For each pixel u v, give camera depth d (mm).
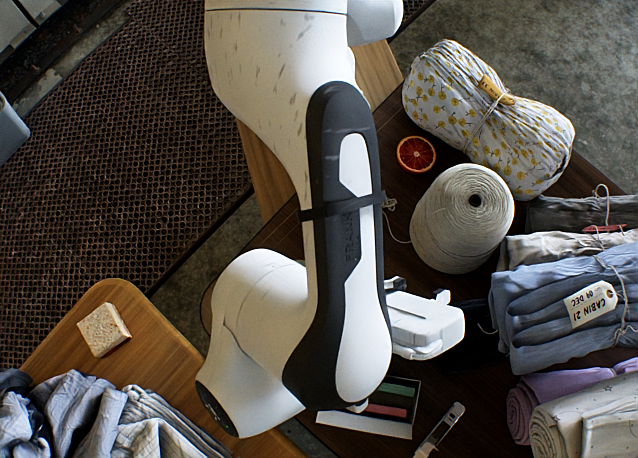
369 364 368
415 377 839
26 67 1963
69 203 1791
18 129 1794
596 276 640
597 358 823
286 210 944
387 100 1001
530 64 1848
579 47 1864
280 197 997
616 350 824
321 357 353
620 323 611
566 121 839
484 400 819
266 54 325
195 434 772
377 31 702
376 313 374
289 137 331
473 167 760
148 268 1693
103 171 1813
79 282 1690
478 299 830
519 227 906
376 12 672
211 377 437
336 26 344
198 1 2031
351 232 345
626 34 1876
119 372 842
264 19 319
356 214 345
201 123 1851
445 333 518
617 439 556
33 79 1974
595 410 582
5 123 1712
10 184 1824
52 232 1761
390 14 684
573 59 1847
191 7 2023
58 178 1814
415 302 573
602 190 916
